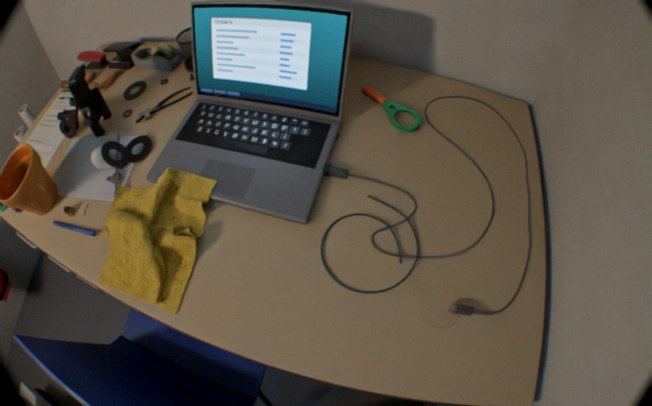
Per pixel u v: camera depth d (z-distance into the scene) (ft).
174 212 1.788
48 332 3.329
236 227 1.760
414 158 2.015
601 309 1.066
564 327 1.330
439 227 1.774
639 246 0.906
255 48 1.882
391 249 1.707
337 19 1.662
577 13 1.548
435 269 1.649
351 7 2.193
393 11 2.131
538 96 2.282
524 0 1.679
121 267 1.594
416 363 1.400
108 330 3.514
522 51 2.029
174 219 1.757
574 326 1.241
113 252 1.641
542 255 1.674
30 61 2.953
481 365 1.374
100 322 3.557
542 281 1.591
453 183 1.925
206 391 2.023
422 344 1.448
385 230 1.763
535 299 1.538
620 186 1.123
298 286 1.601
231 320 1.498
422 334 1.474
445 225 1.780
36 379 2.866
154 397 1.522
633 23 0.933
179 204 1.785
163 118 2.196
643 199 0.928
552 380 1.236
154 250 1.581
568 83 1.757
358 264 1.664
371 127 2.139
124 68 2.563
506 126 2.199
